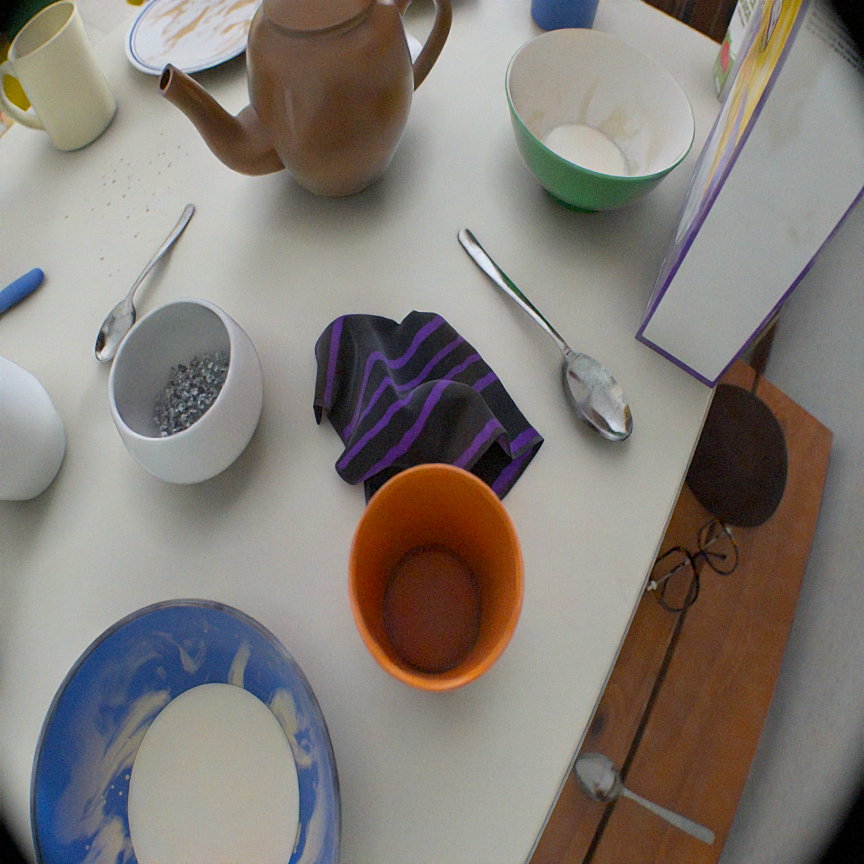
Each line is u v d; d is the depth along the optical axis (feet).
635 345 1.131
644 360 1.116
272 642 0.707
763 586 1.876
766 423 1.963
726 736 1.674
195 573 0.937
